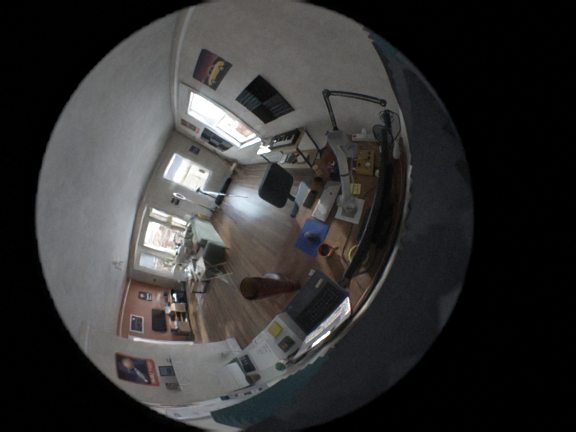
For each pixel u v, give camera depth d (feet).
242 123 6.000
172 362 2.130
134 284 10.787
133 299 8.755
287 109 3.755
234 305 6.853
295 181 6.885
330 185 2.563
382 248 1.418
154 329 7.211
